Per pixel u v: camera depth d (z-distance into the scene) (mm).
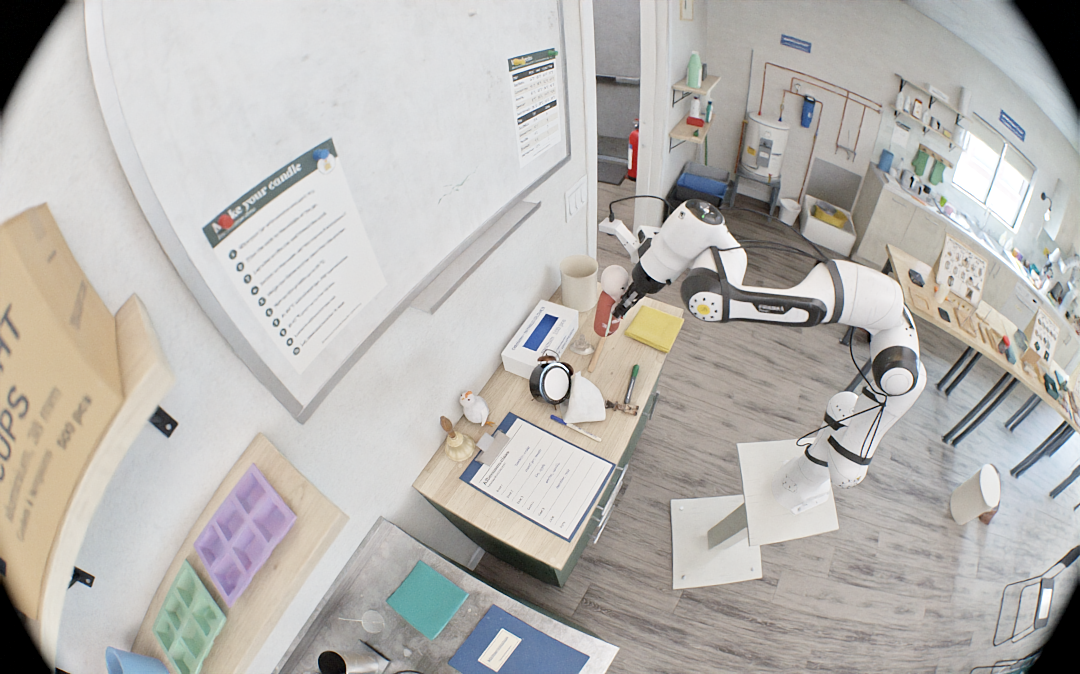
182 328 327
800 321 539
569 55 860
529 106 788
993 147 1213
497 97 681
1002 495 1073
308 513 397
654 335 1178
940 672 546
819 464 788
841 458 663
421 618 709
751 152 2860
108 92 111
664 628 1315
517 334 1136
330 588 706
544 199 1055
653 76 1739
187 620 248
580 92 996
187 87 204
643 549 1578
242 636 272
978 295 1183
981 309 1204
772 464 1038
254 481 411
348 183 480
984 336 1058
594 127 1141
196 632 253
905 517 1345
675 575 1464
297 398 523
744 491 999
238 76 255
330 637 664
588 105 1046
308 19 285
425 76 505
